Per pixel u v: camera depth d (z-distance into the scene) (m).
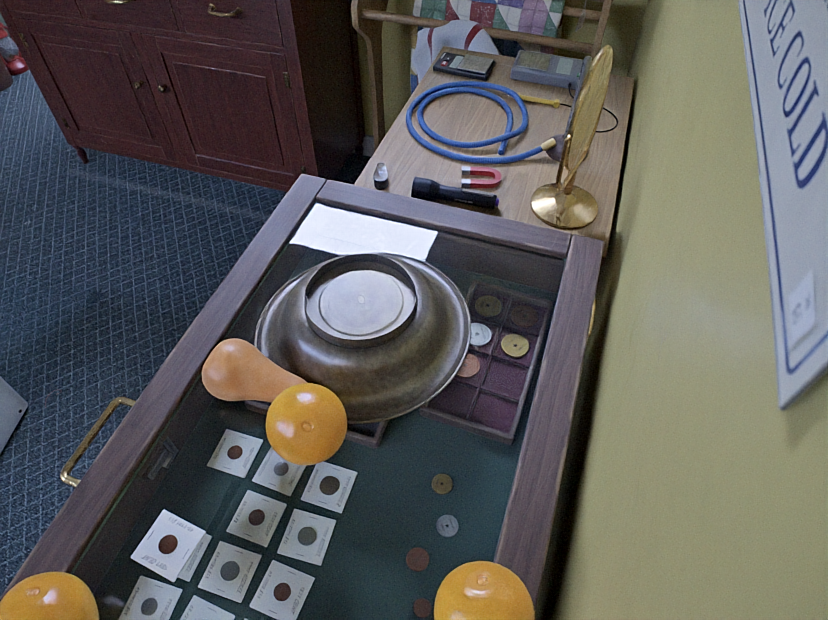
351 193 0.833
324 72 1.815
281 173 2.005
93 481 0.556
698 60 0.558
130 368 1.708
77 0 1.713
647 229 0.625
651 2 1.429
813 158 0.216
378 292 0.653
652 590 0.291
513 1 1.624
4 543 1.372
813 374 0.176
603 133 1.104
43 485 1.471
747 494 0.214
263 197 2.206
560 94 1.194
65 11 1.758
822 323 0.179
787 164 0.242
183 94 1.874
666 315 0.431
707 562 0.233
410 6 1.839
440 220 0.796
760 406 0.224
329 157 2.026
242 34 1.620
